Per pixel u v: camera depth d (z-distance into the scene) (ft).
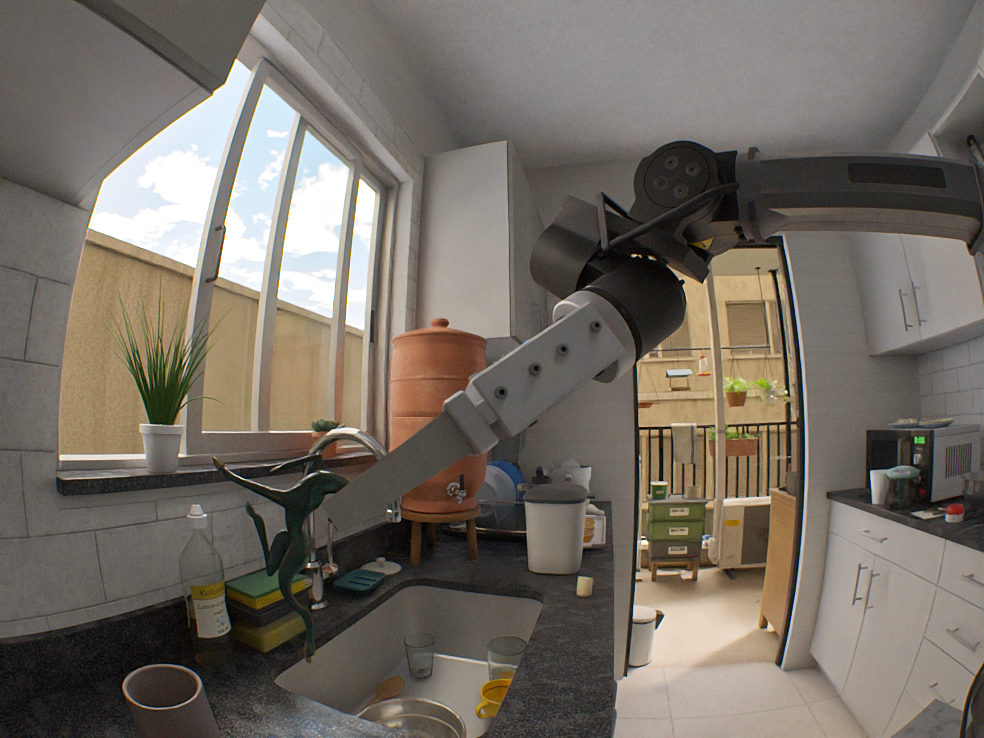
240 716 1.032
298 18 2.124
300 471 2.331
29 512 0.833
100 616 1.031
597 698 1.317
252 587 1.605
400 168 3.875
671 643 5.989
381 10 3.180
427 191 4.309
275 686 1.281
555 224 0.950
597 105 4.750
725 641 5.704
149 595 1.305
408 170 3.998
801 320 4.953
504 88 4.514
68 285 1.056
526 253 4.587
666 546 8.945
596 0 3.052
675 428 10.437
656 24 3.254
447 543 3.627
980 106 1.277
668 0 2.886
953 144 2.115
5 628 0.536
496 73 4.245
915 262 3.226
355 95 2.967
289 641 1.673
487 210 4.070
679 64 3.799
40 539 0.856
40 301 0.934
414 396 3.002
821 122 4.127
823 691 3.521
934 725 0.376
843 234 4.802
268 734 0.977
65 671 0.721
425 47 3.782
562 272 0.908
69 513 1.016
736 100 4.209
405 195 4.116
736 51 3.370
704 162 0.655
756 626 5.968
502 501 3.801
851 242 4.694
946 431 2.800
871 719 2.156
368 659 2.138
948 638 1.529
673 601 7.715
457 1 3.142
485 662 2.521
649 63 3.871
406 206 4.093
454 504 3.023
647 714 4.171
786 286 5.178
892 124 3.503
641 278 0.770
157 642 1.230
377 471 0.638
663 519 9.059
